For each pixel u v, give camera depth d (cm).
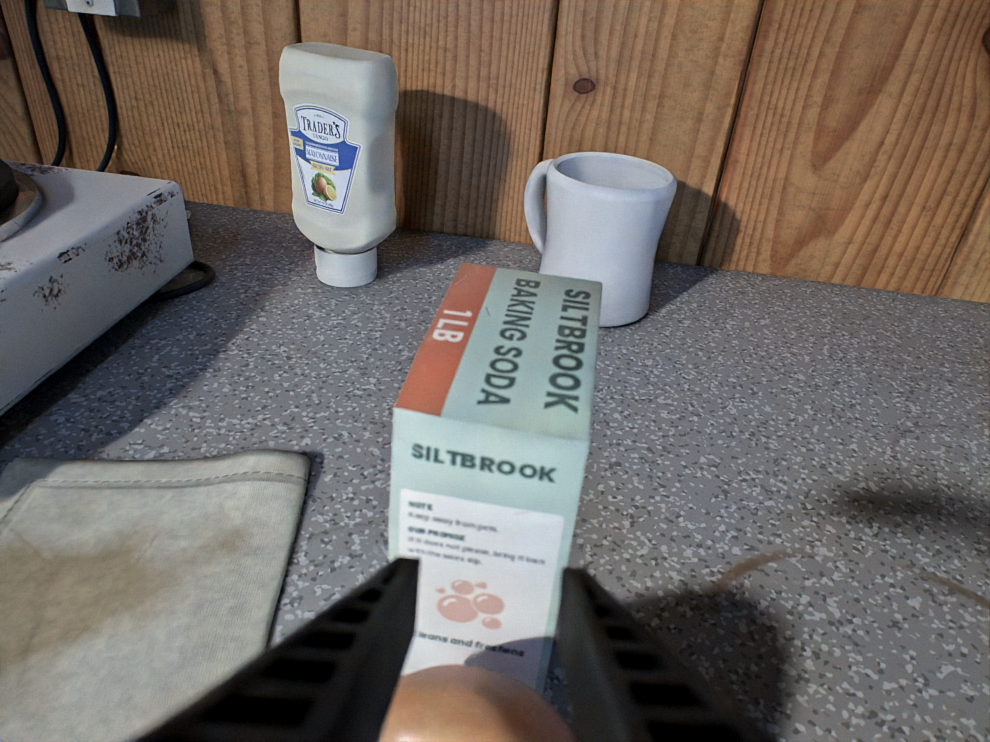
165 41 52.8
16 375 32.3
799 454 36.4
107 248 37.4
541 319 21.2
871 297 53.4
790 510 32.8
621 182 48.0
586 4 47.7
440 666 17.2
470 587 19.7
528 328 20.7
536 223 50.2
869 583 29.4
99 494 29.5
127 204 39.7
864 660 26.2
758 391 41.1
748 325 48.0
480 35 49.7
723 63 48.5
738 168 52.0
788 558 30.2
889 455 36.9
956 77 47.0
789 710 24.3
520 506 17.8
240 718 6.1
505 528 18.2
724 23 47.2
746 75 49.4
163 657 23.7
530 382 18.3
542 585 19.2
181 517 28.9
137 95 55.3
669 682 7.0
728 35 47.5
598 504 32.1
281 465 31.3
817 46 47.2
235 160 57.0
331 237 45.8
